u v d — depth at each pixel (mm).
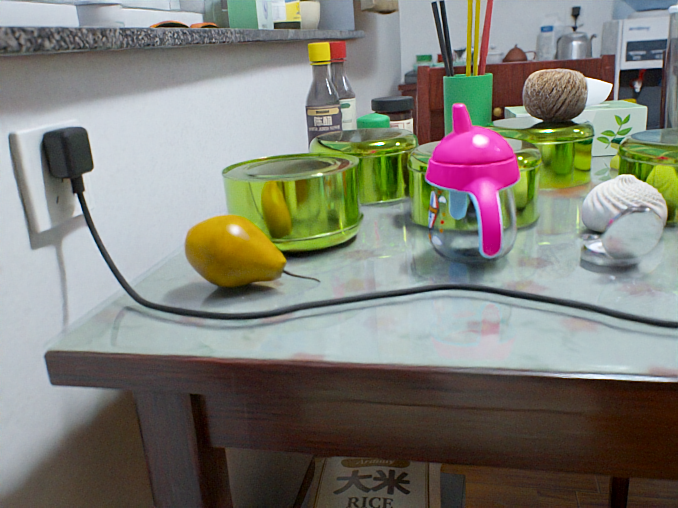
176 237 773
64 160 519
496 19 2867
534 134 770
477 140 518
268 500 1117
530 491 1370
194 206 822
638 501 1320
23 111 513
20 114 509
